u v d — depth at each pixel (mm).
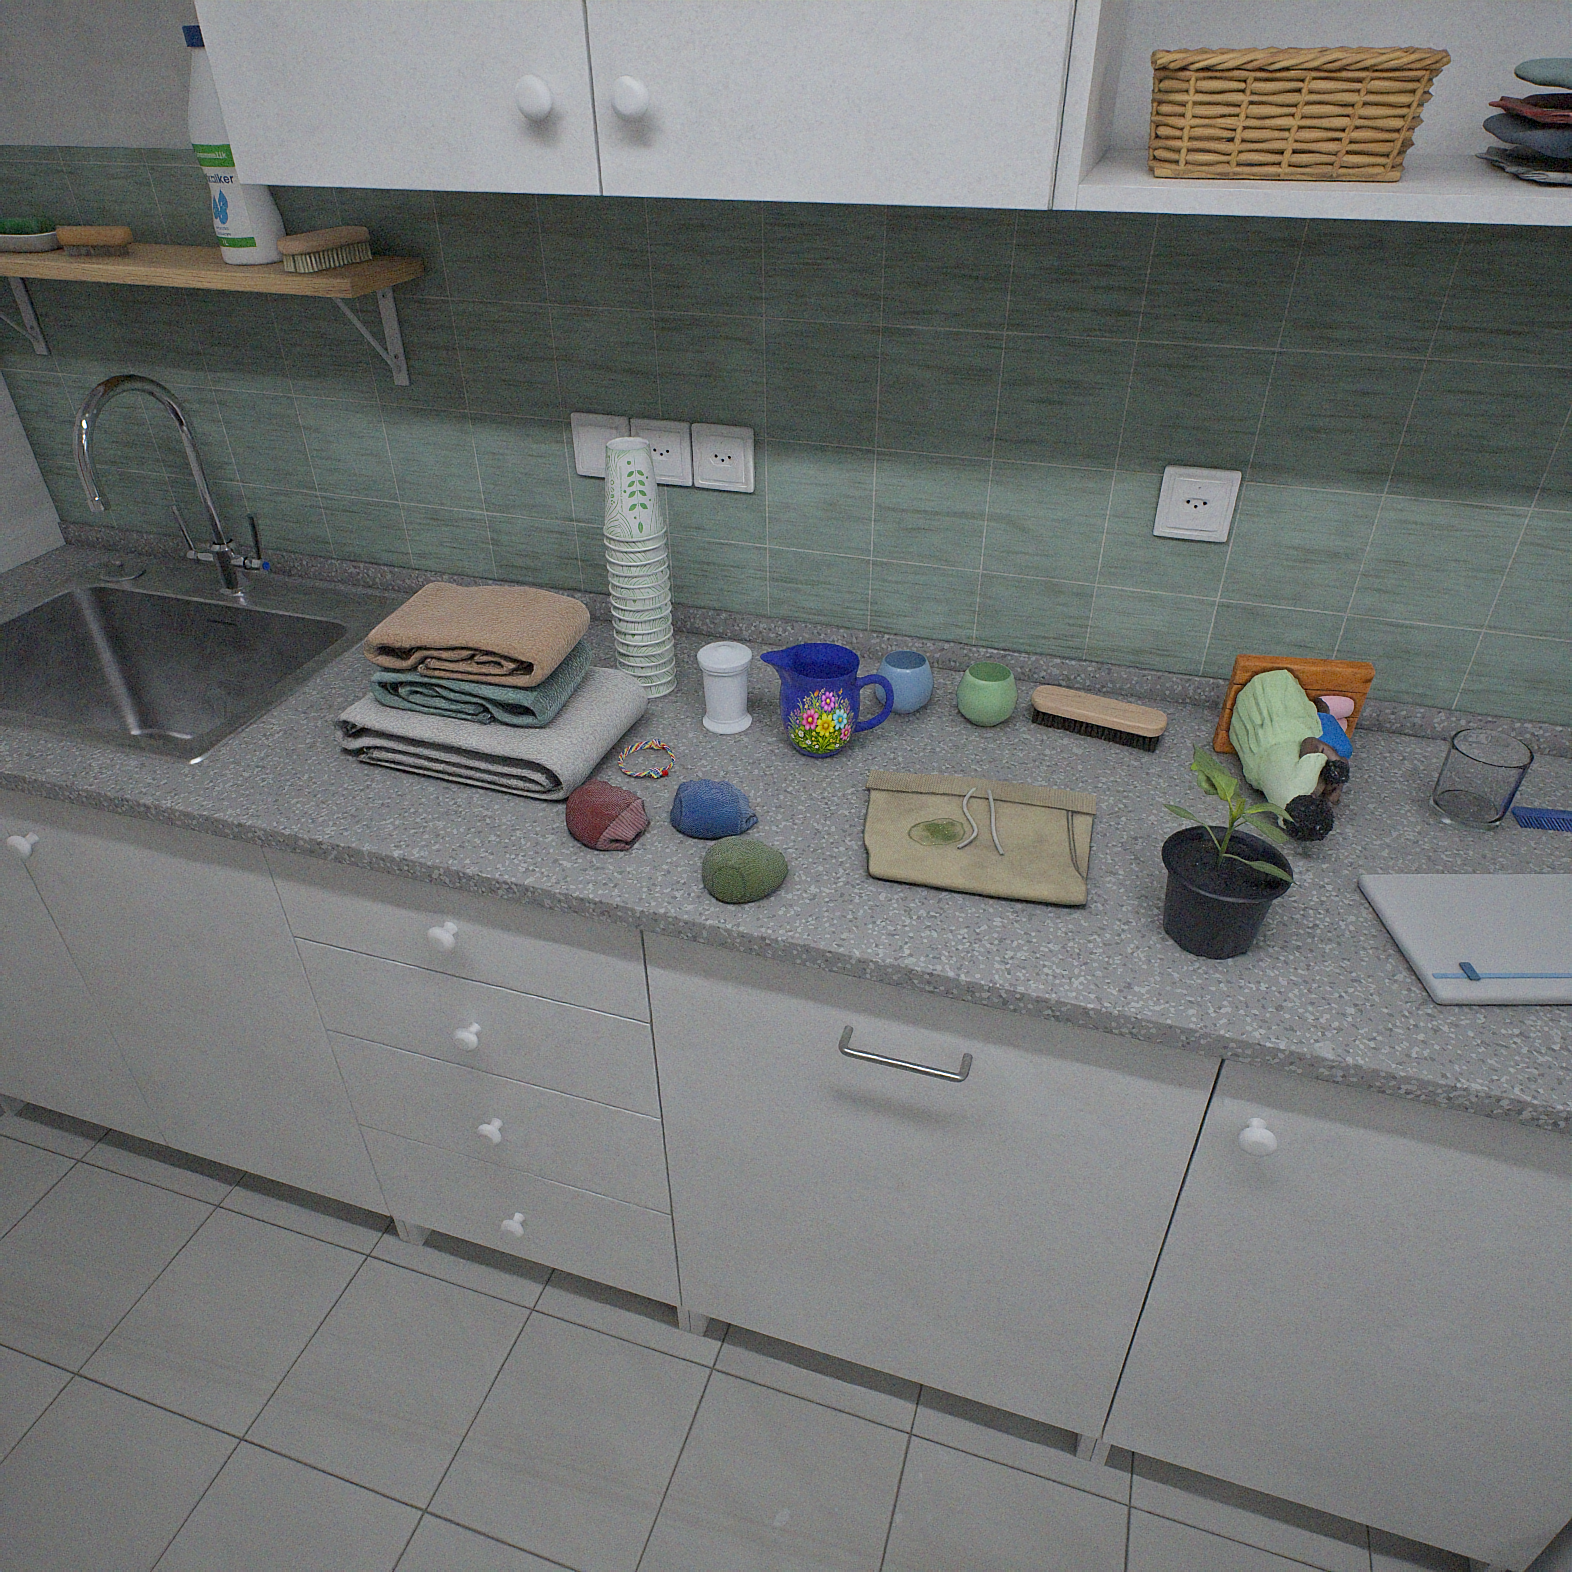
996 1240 1308
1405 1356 1195
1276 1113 1063
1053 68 867
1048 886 1144
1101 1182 1195
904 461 1428
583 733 1320
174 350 1690
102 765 1387
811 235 1313
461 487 1663
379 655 1326
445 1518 1503
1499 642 1321
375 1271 1799
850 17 891
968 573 1485
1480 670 1346
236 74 1074
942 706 1484
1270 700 1269
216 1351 1692
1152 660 1470
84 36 1470
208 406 1728
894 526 1481
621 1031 1313
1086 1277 1293
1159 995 1042
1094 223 1215
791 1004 1194
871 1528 1485
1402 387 1208
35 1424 1607
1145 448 1327
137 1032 1691
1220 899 1019
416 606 1350
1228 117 910
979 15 864
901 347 1351
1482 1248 1075
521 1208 1618
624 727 1393
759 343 1403
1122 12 1041
